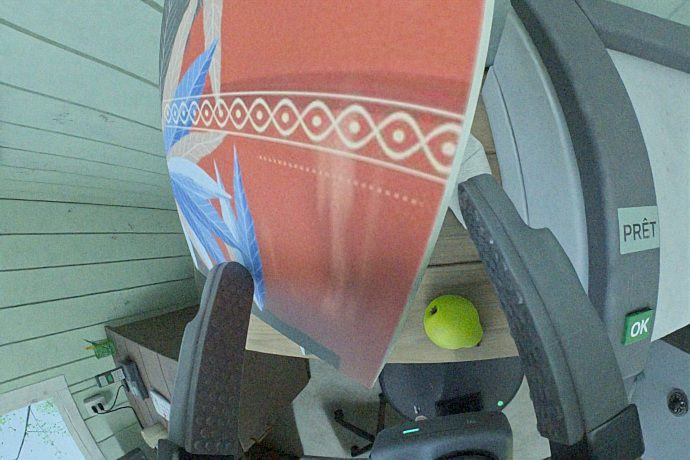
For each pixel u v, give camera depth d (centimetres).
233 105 6.4
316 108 5.2
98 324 67.7
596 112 9.9
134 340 59.7
